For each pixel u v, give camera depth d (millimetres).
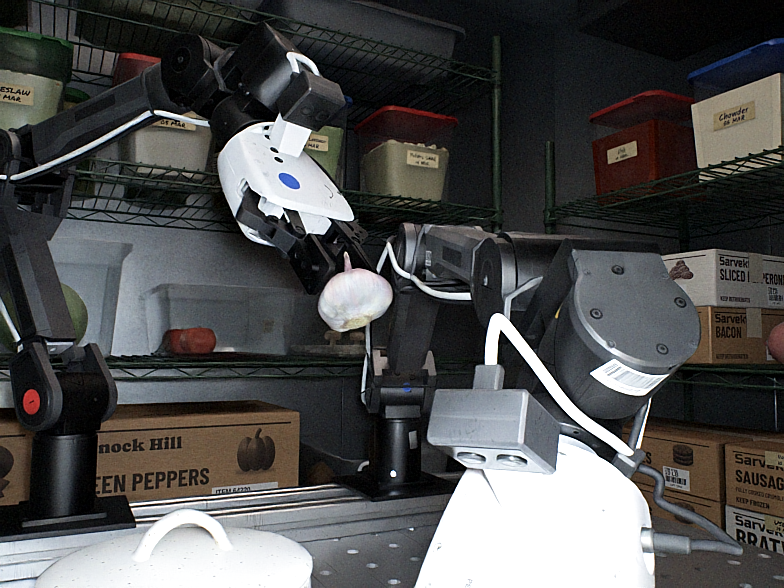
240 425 1409
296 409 1946
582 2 1674
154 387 1765
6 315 729
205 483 1367
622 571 266
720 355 1295
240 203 532
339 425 2007
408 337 792
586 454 301
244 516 735
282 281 1952
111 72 1714
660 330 286
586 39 2361
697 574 670
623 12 1584
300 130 583
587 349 287
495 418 255
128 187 1456
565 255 316
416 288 676
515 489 293
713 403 1846
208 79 627
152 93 664
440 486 860
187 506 781
